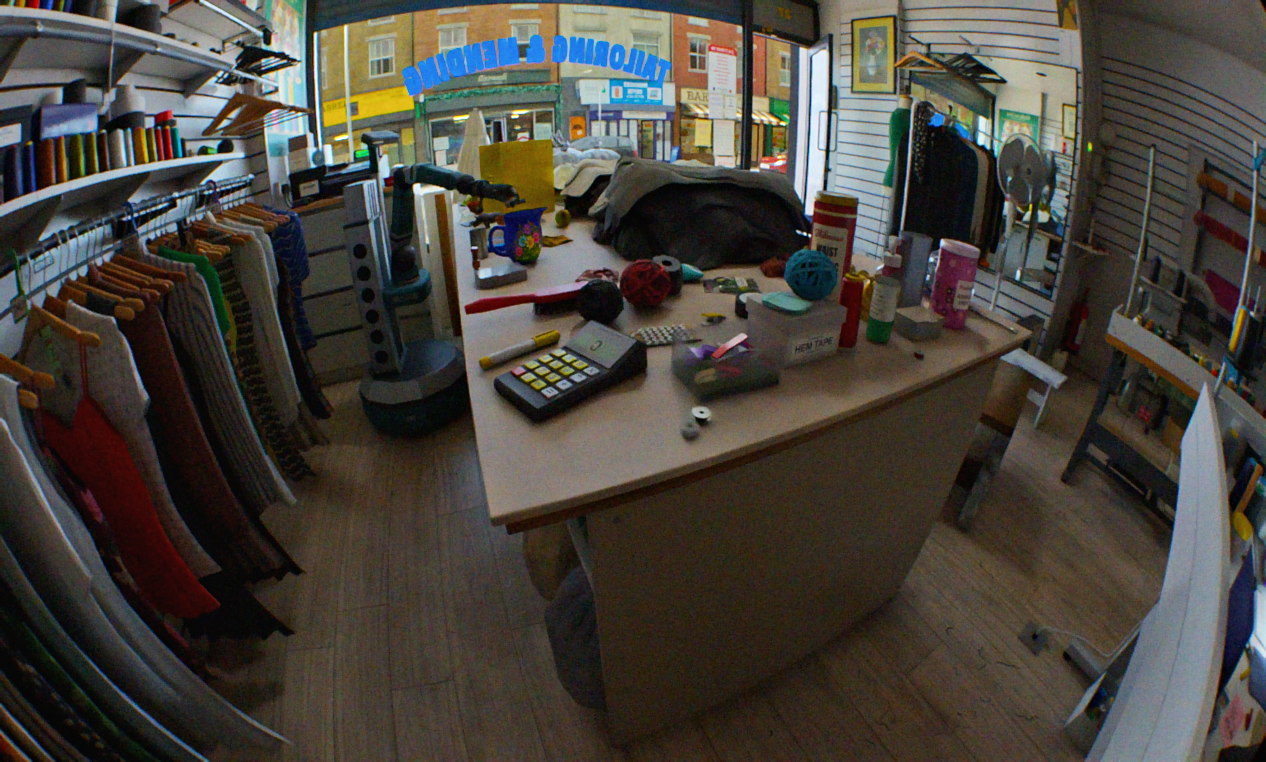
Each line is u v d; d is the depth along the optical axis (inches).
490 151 63.93
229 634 29.46
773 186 43.66
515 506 15.10
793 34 129.31
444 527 55.89
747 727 33.20
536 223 41.31
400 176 60.24
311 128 89.75
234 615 29.33
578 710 35.46
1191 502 10.68
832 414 19.74
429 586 47.27
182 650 17.34
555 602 31.18
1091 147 62.93
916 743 27.84
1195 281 29.44
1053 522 47.63
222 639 33.60
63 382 13.16
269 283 41.98
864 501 27.65
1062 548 42.86
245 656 32.95
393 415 69.45
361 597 44.39
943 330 28.84
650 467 16.96
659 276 30.02
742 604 26.73
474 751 30.73
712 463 17.56
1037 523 48.42
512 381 21.37
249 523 33.36
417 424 71.58
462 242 54.26
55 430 12.38
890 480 28.20
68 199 13.83
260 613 30.14
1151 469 36.34
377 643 39.40
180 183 39.34
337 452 68.66
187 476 24.79
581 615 29.66
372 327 67.48
